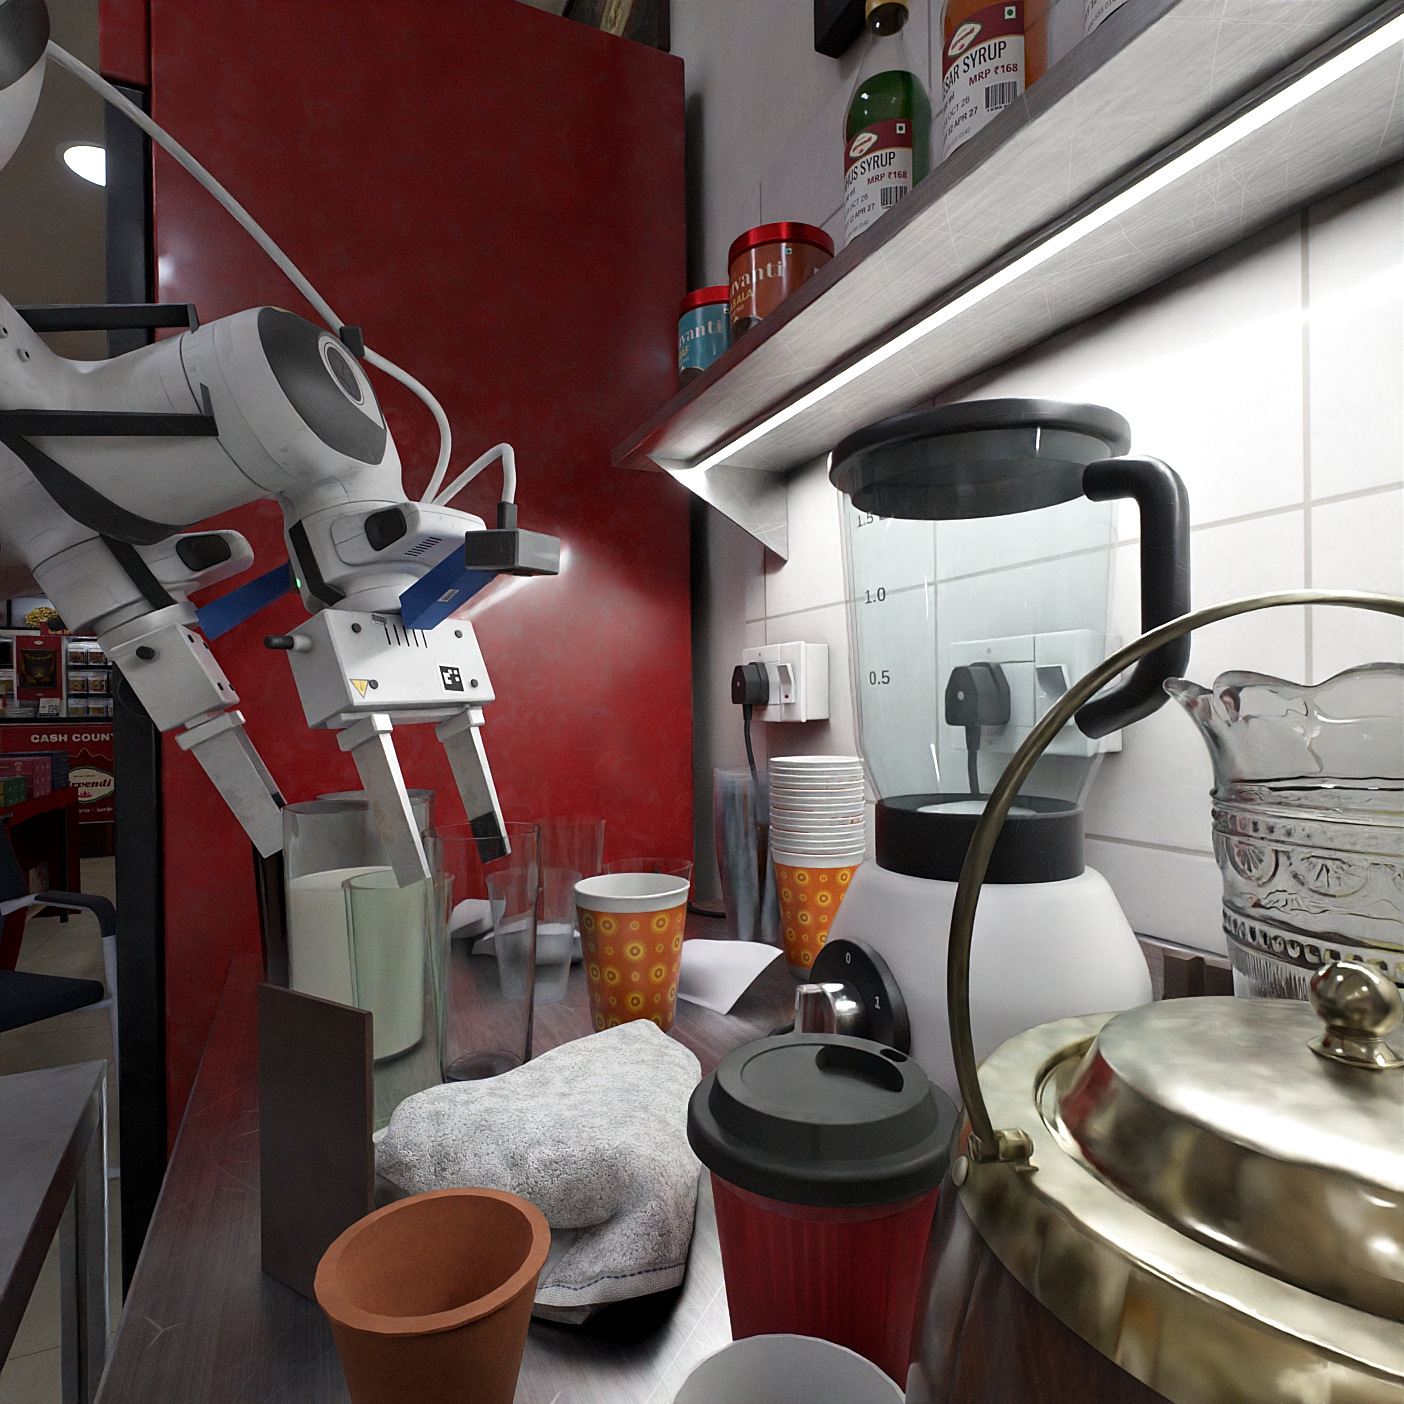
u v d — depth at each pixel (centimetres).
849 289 53.8
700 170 117.4
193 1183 41.8
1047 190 43.7
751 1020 62.7
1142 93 36.9
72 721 641.2
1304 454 46.0
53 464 44.9
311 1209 33.2
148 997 88.3
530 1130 36.8
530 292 105.2
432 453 100.2
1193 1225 12.6
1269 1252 11.8
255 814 60.5
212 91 90.7
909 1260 26.2
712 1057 56.1
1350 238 43.9
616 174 110.0
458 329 101.5
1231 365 49.6
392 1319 23.6
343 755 96.1
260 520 92.6
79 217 256.6
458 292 101.5
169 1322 32.2
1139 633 55.3
